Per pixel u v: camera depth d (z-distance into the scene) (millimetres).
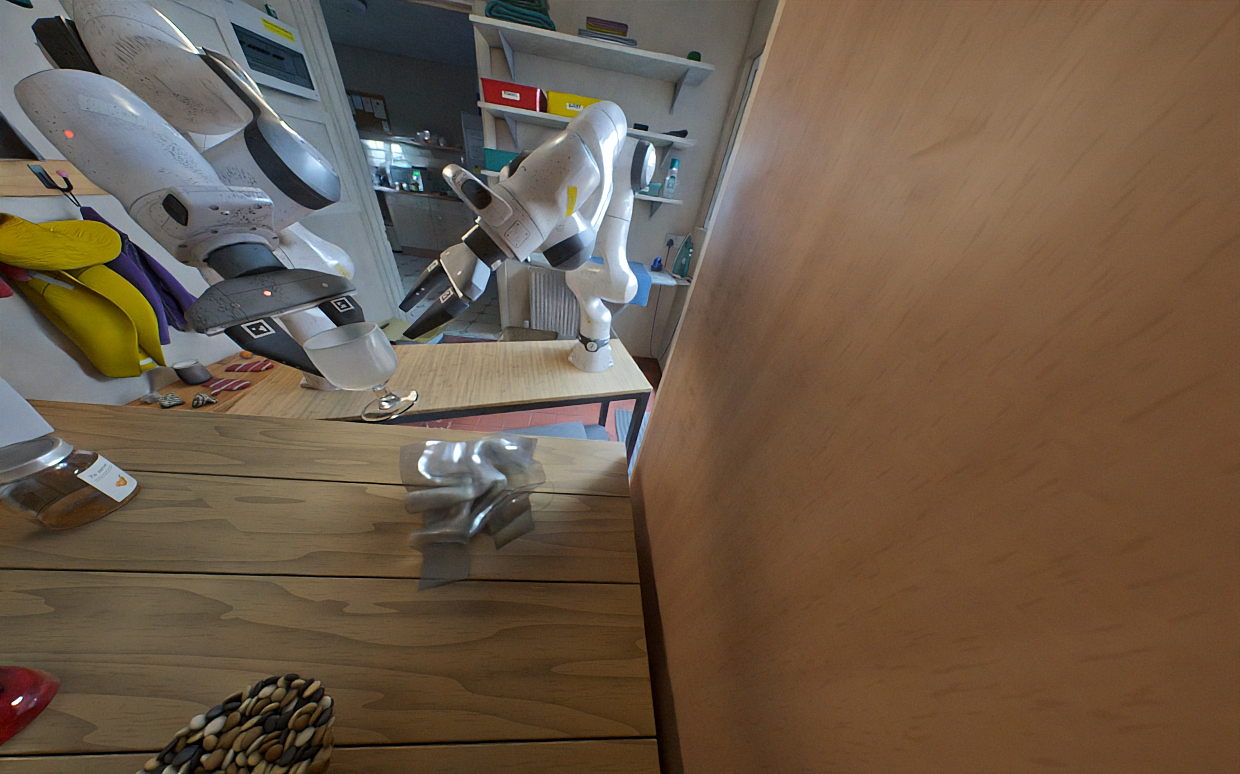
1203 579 60
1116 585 70
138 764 228
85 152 255
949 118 112
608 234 805
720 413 268
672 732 303
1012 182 94
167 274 959
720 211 310
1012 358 90
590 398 950
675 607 326
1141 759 65
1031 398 85
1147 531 67
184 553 343
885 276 131
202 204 261
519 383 931
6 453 314
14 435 419
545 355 1099
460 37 2714
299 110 1342
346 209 1647
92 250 816
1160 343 67
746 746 191
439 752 251
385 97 3668
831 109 171
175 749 195
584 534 424
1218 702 58
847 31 165
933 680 101
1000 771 84
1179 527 63
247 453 460
